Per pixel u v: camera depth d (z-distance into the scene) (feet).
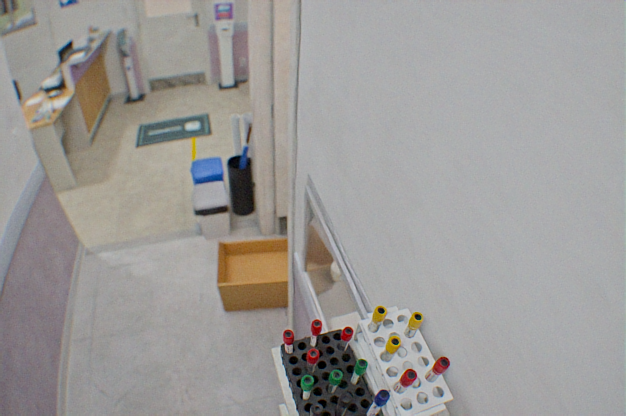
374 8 1.595
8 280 4.433
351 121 2.175
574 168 0.772
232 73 15.491
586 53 0.651
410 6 1.308
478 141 1.124
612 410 0.673
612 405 0.675
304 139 3.369
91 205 9.356
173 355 6.400
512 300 1.074
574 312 0.822
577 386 0.807
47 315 5.552
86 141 11.486
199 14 13.675
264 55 5.863
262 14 5.335
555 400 0.891
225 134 12.579
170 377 6.054
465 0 1.002
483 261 1.202
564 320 0.859
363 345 1.713
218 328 6.965
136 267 7.894
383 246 2.038
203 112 13.843
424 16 1.239
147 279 7.676
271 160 7.531
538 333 0.965
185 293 7.513
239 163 9.028
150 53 14.083
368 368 1.691
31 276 5.245
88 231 8.591
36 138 8.329
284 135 7.045
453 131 1.245
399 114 1.600
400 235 1.811
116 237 8.533
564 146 0.790
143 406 5.544
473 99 1.101
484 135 1.089
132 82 14.210
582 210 0.768
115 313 6.909
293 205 4.325
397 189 1.759
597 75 0.641
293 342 1.685
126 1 12.070
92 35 10.960
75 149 11.501
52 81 9.595
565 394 0.851
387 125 1.735
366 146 2.028
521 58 0.858
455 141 1.246
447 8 1.099
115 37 12.948
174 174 10.652
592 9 0.590
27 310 4.855
